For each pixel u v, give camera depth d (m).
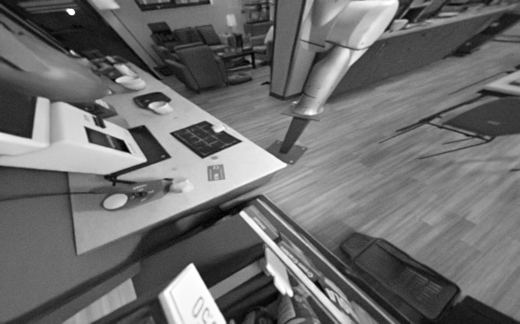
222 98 2.254
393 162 1.283
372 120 1.680
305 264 0.428
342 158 1.347
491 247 0.852
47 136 0.238
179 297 0.084
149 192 0.314
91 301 0.211
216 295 0.263
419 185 1.129
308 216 1.029
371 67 1.657
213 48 2.930
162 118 0.572
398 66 1.968
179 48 1.701
